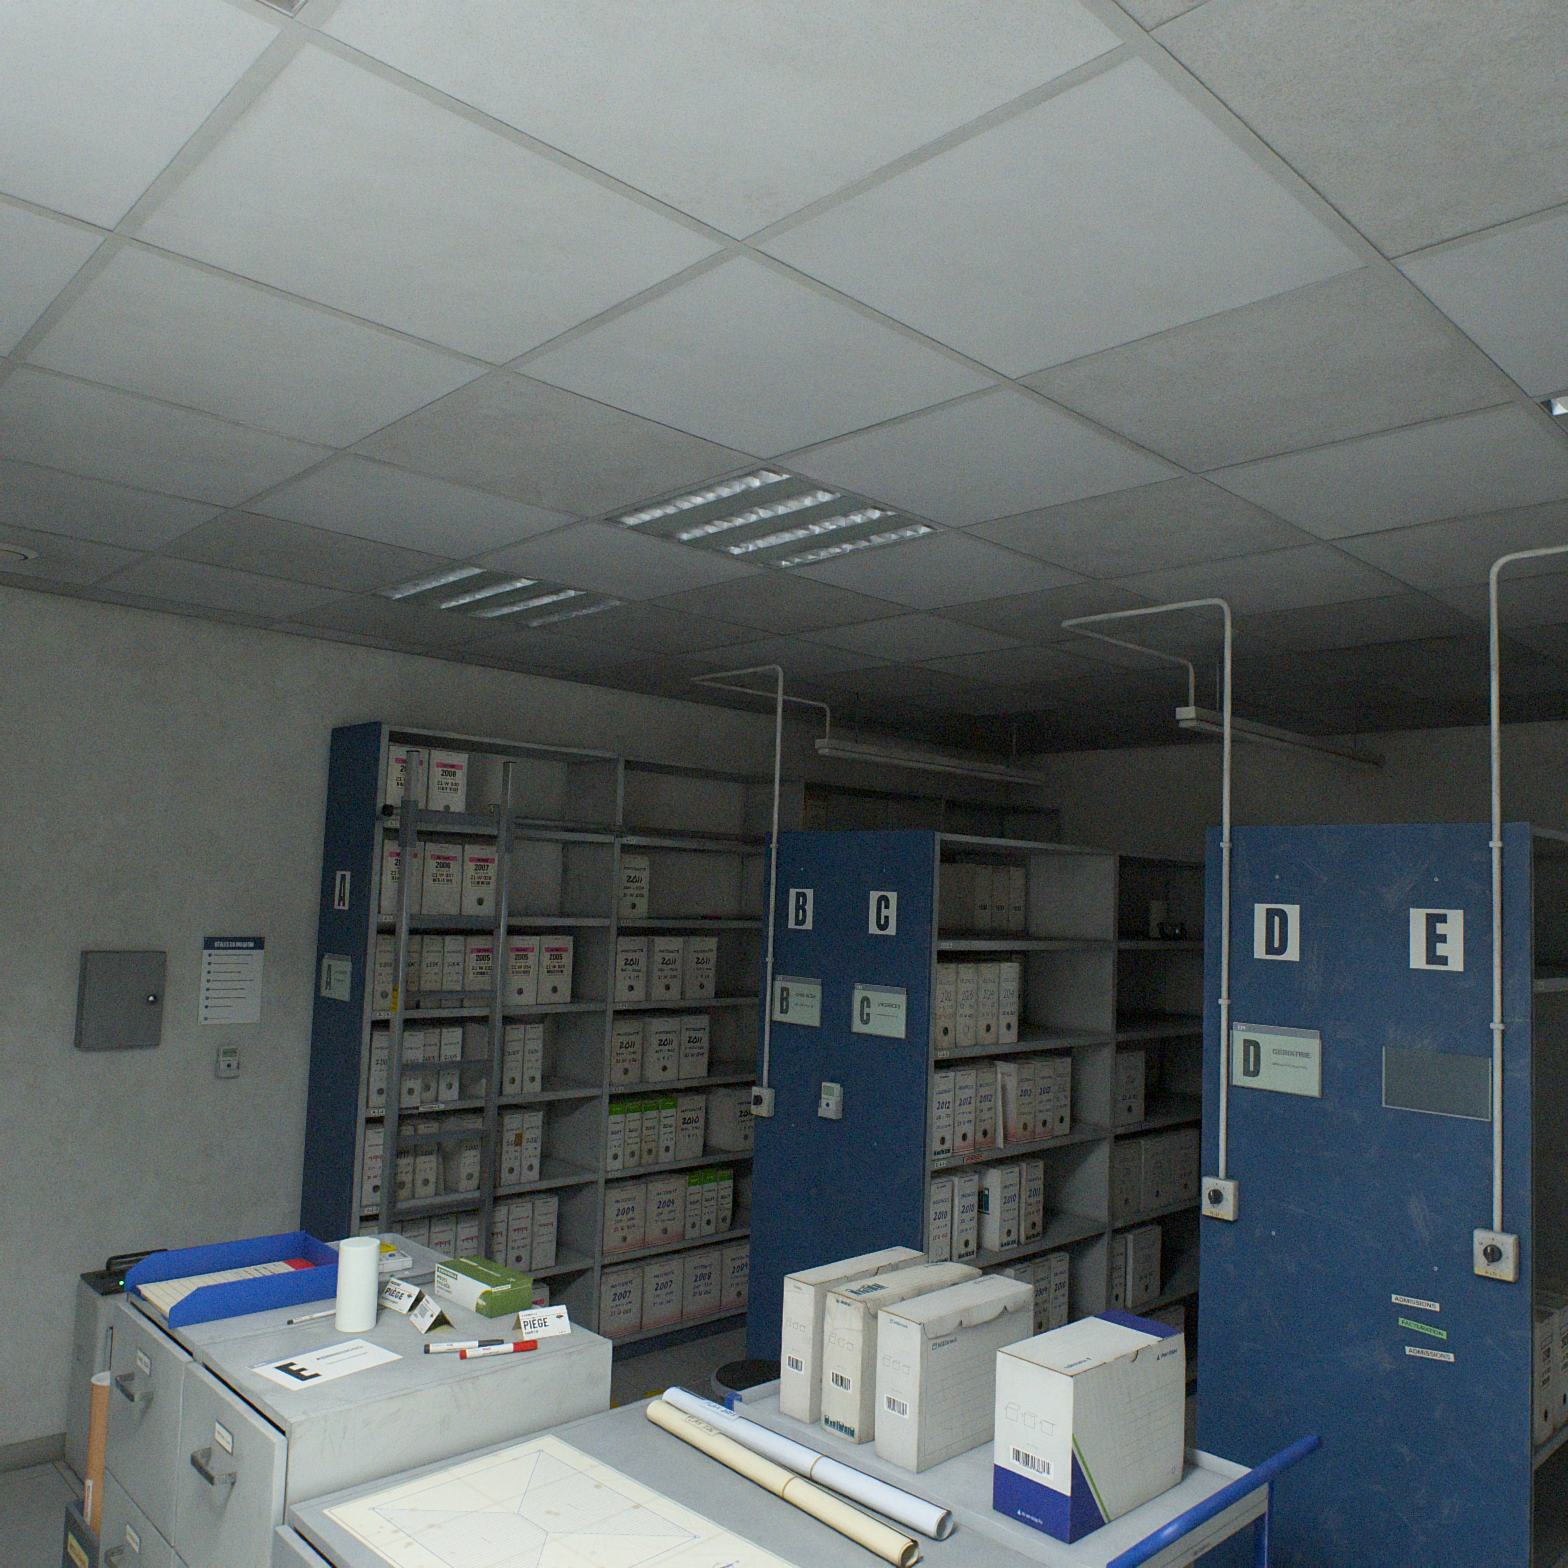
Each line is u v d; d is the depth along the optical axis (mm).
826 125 1400
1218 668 4124
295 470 2668
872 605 3720
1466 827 2700
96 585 3814
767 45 1269
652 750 5578
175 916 4176
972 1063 4028
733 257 1700
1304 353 1926
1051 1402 1975
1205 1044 3092
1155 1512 2043
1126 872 5564
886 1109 3814
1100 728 6114
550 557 3310
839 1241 3906
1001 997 4005
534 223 1634
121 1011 3986
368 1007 4238
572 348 2015
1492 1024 2613
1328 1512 2779
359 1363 2133
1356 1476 2743
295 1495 1888
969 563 3214
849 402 2195
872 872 3938
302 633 4473
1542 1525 2798
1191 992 5291
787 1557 1789
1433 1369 2651
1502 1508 2531
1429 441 2260
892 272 1730
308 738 4510
